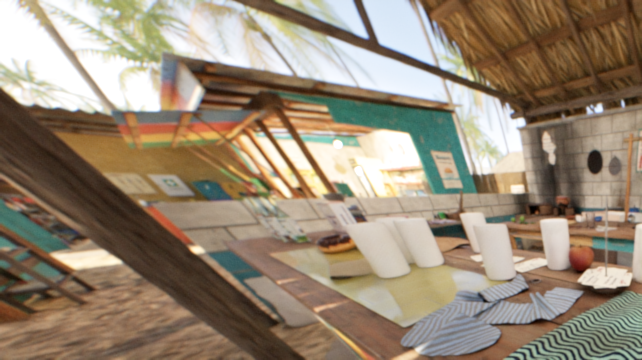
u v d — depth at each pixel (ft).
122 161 17.583
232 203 5.915
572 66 10.145
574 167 12.520
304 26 6.212
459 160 14.858
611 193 12.291
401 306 1.289
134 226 2.597
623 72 9.707
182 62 7.065
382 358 0.910
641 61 9.279
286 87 8.833
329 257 2.255
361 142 19.632
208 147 20.246
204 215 5.640
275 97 8.572
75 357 5.810
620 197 12.159
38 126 4.144
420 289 1.507
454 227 10.988
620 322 1.103
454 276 1.726
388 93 10.926
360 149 19.925
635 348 0.838
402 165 17.643
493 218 12.705
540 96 11.964
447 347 0.953
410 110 12.099
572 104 11.372
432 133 13.206
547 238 1.699
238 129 10.925
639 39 8.548
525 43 9.477
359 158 18.301
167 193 19.080
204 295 3.046
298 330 6.804
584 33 8.812
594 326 1.074
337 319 1.186
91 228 2.407
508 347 0.962
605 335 1.008
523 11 8.532
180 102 9.455
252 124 11.032
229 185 20.922
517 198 13.741
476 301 1.304
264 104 8.733
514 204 13.687
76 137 16.187
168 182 18.997
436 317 1.137
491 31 9.517
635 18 7.968
